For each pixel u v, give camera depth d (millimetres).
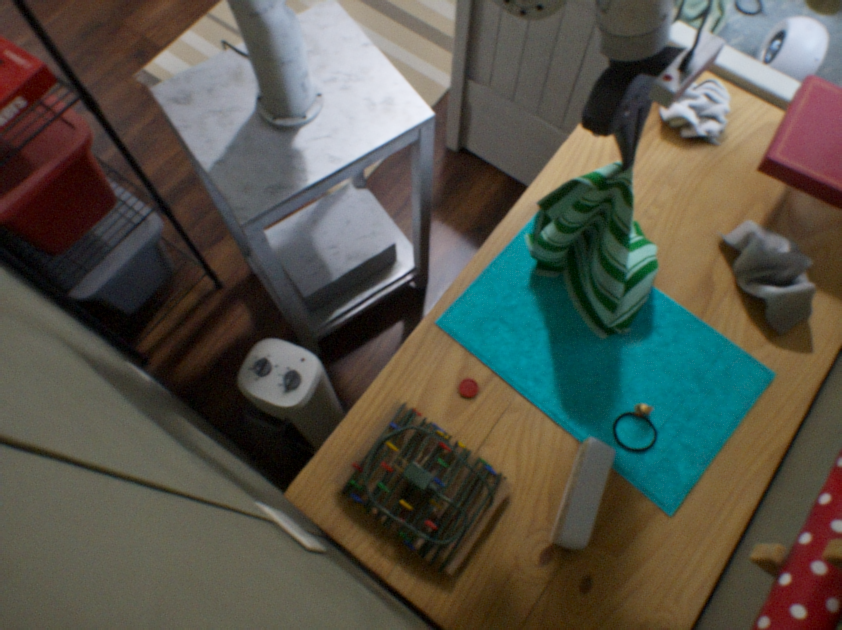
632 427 956
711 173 1126
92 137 1240
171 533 271
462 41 1625
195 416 1492
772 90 1195
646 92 704
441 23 2249
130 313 1725
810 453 889
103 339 1650
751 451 944
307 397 1171
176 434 710
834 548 472
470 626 858
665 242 1074
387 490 891
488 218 1962
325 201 1695
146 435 509
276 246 1645
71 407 373
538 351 1000
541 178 1122
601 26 637
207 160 1119
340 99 1168
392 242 1649
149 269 1666
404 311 1847
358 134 1139
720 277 1050
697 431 953
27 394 314
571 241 959
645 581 878
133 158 1291
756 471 934
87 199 1353
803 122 1006
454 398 974
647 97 711
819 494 570
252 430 1718
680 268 1056
